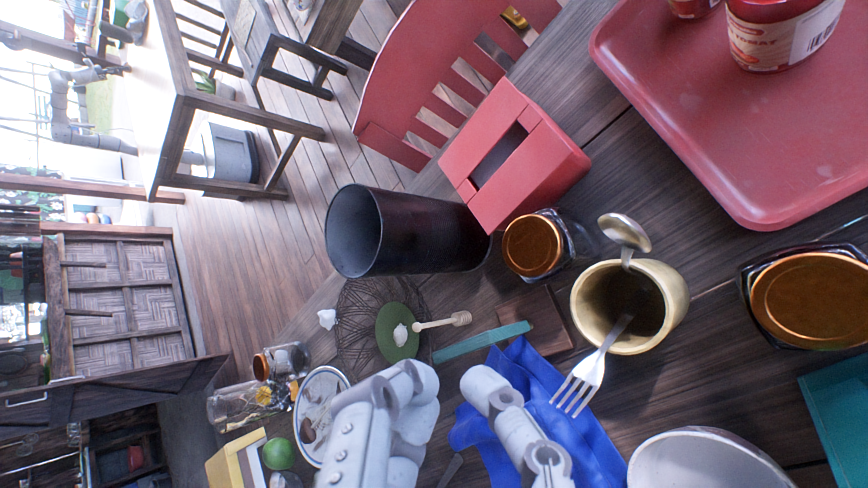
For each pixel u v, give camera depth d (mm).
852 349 283
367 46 1817
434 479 580
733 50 289
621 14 372
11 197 3822
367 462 100
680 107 349
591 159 408
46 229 3490
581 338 421
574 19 417
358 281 700
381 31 1745
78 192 3306
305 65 2213
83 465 4283
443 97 1500
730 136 325
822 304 222
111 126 6926
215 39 3202
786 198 302
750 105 316
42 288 3209
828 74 285
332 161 2047
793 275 230
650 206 371
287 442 848
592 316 349
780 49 258
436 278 567
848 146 279
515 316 461
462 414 536
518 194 382
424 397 166
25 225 3273
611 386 400
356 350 709
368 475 97
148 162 1826
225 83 3076
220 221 3231
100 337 3347
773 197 307
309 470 841
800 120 296
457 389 544
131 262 3914
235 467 1812
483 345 319
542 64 444
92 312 3325
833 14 236
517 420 154
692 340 350
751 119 315
